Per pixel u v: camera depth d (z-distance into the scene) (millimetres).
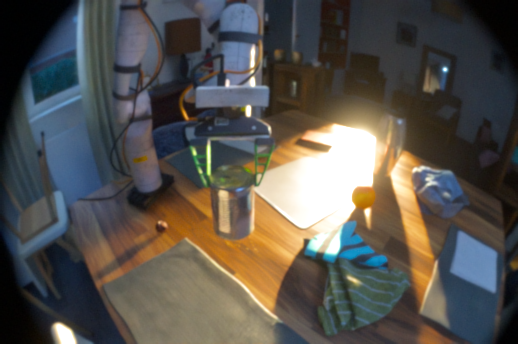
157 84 1851
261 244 642
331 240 624
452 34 2834
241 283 538
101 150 1567
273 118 1379
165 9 1575
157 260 571
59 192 1143
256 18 371
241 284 536
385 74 4288
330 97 2144
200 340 416
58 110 1297
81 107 1464
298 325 459
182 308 473
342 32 3826
